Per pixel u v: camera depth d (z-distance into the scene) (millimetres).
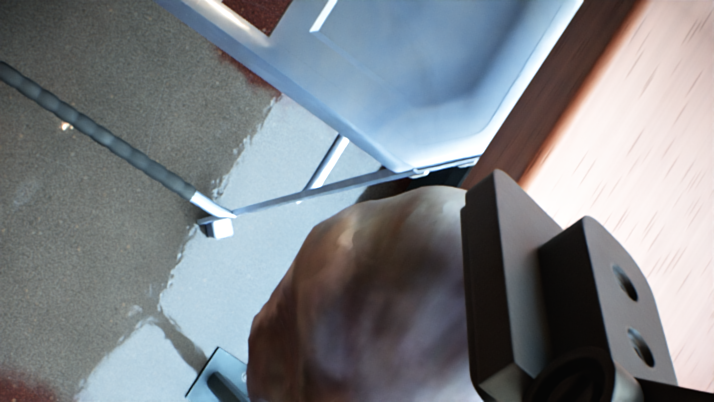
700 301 248
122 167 1233
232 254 1298
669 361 122
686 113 237
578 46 241
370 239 149
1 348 1228
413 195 152
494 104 554
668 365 120
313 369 148
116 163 1229
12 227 1205
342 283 148
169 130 1242
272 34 509
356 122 532
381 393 145
